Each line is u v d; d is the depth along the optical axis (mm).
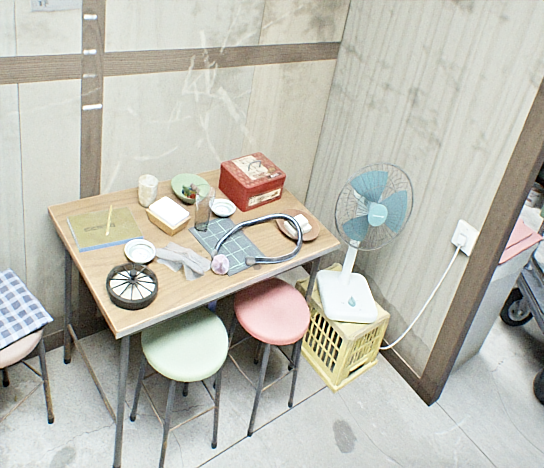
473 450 2201
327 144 2534
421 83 2080
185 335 1711
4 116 1559
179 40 1826
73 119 1703
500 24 1804
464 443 2217
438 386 2263
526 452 2260
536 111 1756
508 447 2257
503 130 1856
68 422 1869
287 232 1943
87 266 1590
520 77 1781
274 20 2059
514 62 1788
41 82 1584
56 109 1652
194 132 2050
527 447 2281
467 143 1970
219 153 2185
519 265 2334
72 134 1724
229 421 2027
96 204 1818
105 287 1544
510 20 1776
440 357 2220
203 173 2126
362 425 2161
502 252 2004
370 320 2205
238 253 1800
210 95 2020
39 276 1885
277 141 2384
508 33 1788
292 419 2101
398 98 2176
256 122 2244
